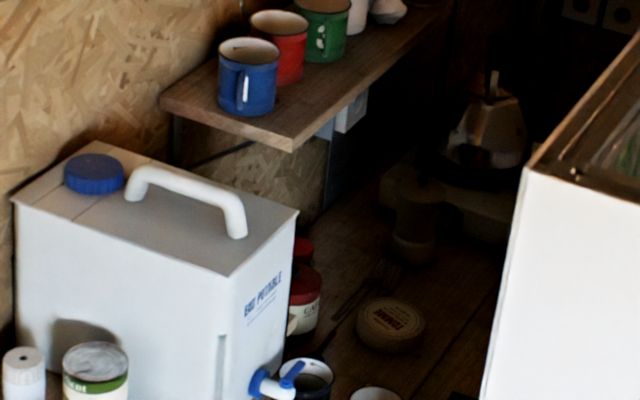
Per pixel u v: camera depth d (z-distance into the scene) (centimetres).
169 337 174.7
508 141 271.1
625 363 126.1
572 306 125.7
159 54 200.5
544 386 130.8
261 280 175.8
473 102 270.4
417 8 237.9
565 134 127.9
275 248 176.7
